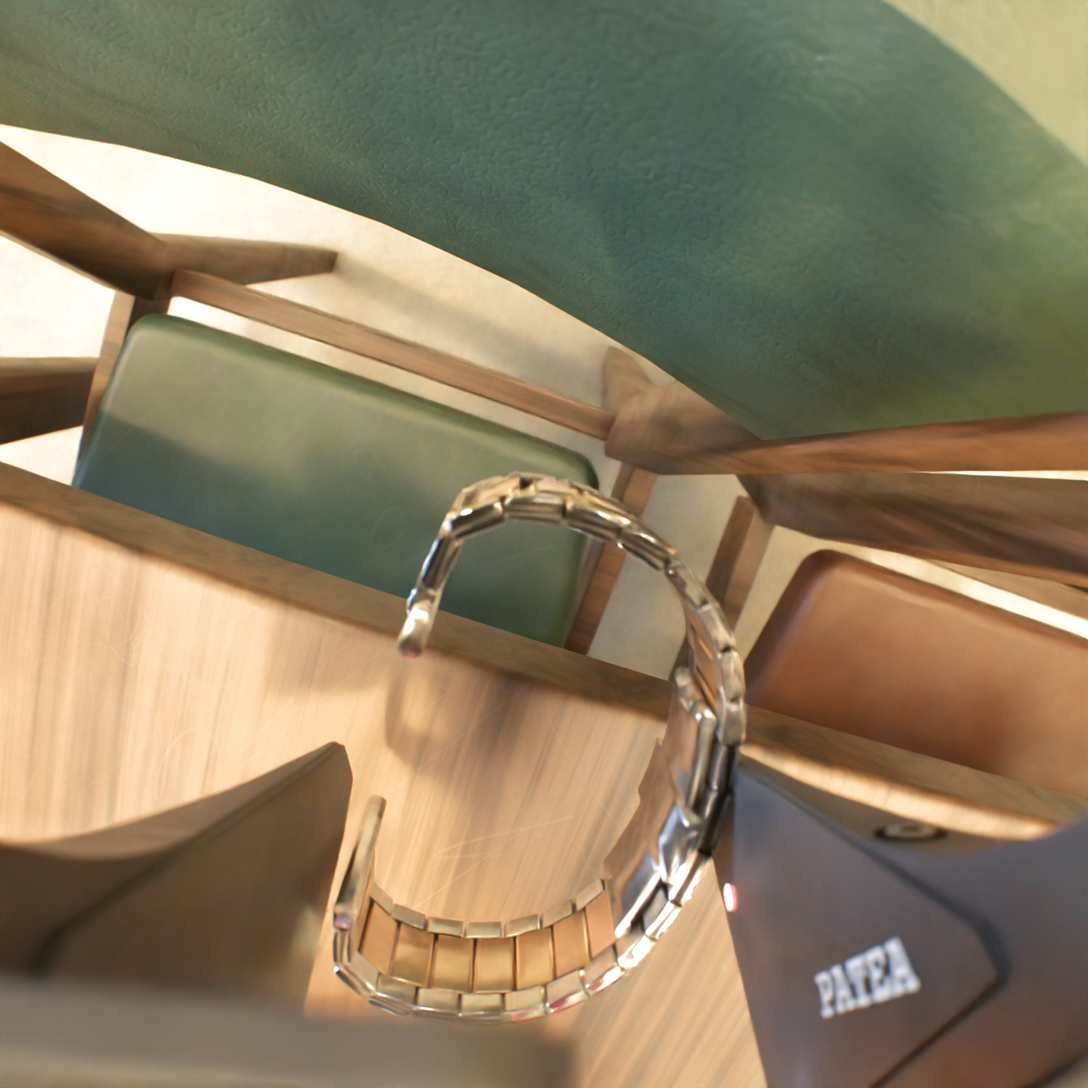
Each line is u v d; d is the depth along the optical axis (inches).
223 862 3.31
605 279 6.48
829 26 2.55
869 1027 2.91
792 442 8.39
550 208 5.46
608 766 7.55
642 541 4.40
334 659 7.19
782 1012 3.91
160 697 7.25
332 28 3.92
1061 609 21.75
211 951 3.13
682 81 3.07
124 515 7.57
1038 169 2.64
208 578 7.01
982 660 19.90
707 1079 8.75
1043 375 3.59
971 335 3.72
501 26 3.29
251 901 3.63
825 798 3.90
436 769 7.51
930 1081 2.49
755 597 38.36
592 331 34.99
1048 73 2.46
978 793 8.20
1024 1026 2.01
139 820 3.28
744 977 4.59
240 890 3.49
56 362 20.63
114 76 5.70
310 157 6.53
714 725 4.81
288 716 7.33
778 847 4.06
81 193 13.58
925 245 3.25
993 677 20.04
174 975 2.77
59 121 7.18
